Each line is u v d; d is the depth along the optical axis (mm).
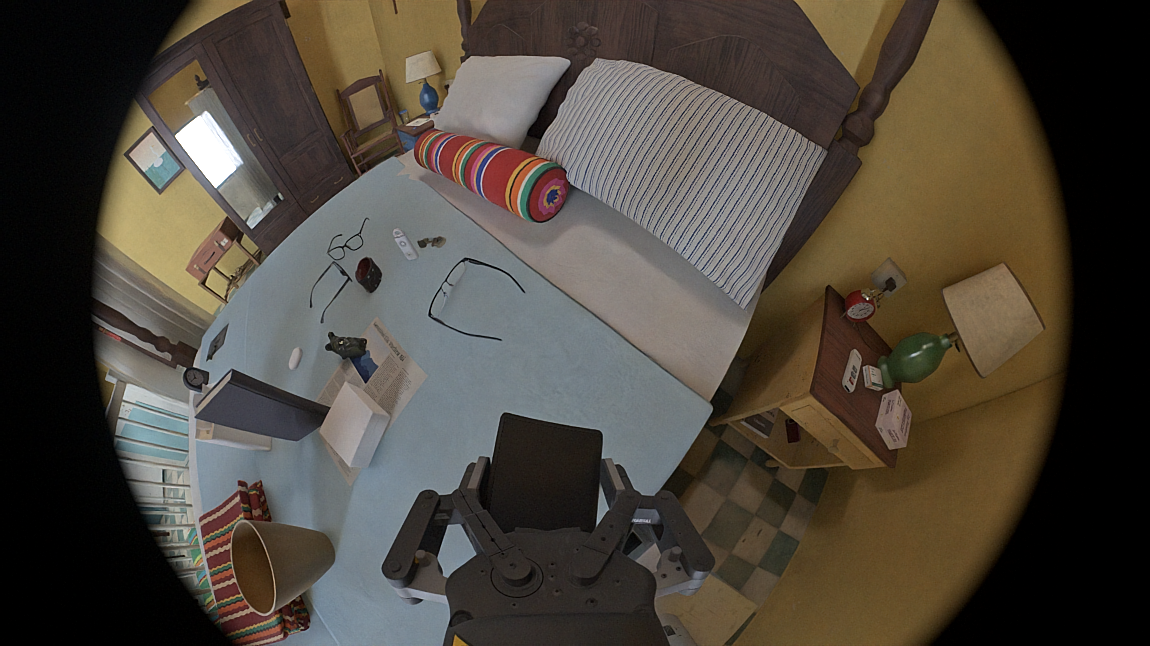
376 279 469
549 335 442
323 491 224
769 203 378
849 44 162
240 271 1054
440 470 302
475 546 76
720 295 505
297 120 921
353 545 185
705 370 424
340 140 1665
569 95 519
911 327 349
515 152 517
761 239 403
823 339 459
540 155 592
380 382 367
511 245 556
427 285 487
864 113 208
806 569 393
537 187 487
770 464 764
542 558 68
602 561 62
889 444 270
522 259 535
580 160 510
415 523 69
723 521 678
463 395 375
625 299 493
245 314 391
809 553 448
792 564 470
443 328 437
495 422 357
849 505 460
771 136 342
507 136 666
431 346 416
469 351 417
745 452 841
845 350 436
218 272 865
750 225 404
